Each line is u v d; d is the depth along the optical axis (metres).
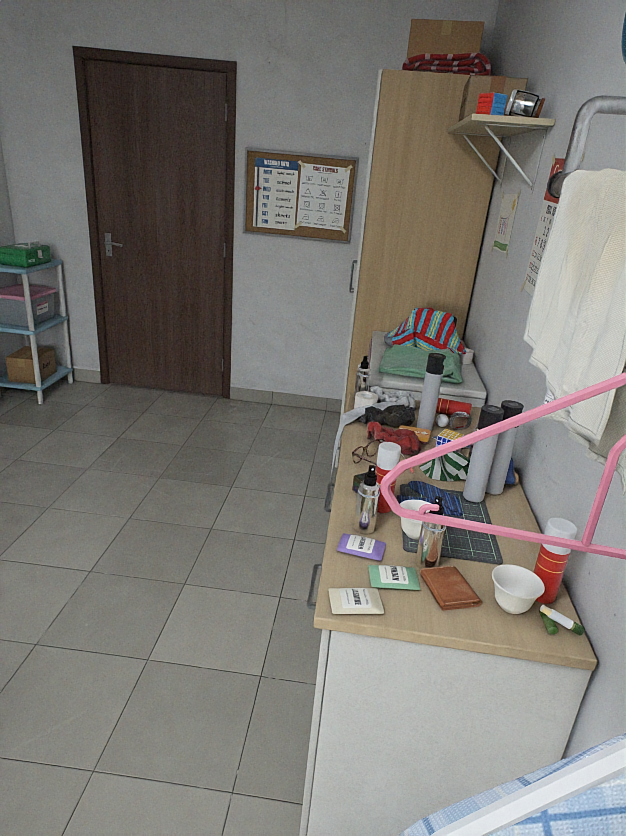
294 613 2.299
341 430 1.912
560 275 0.546
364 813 1.293
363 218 2.713
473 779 1.213
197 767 1.705
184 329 4.100
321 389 4.164
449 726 1.163
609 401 0.430
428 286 2.801
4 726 1.779
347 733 1.203
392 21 3.258
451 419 1.918
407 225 2.702
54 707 1.847
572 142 0.606
